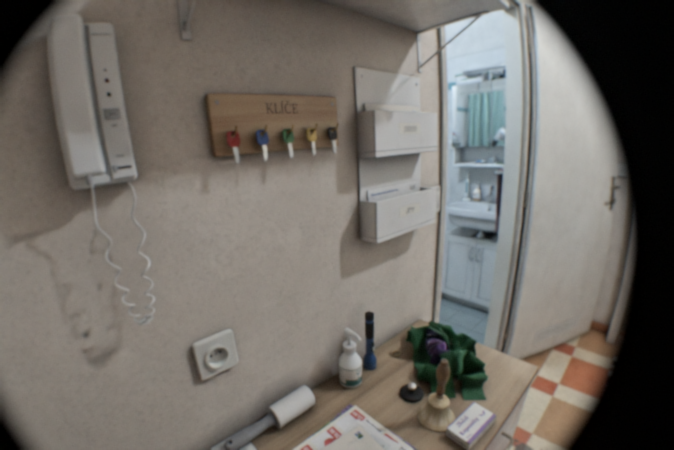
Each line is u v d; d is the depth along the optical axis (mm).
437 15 627
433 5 574
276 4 502
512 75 1292
